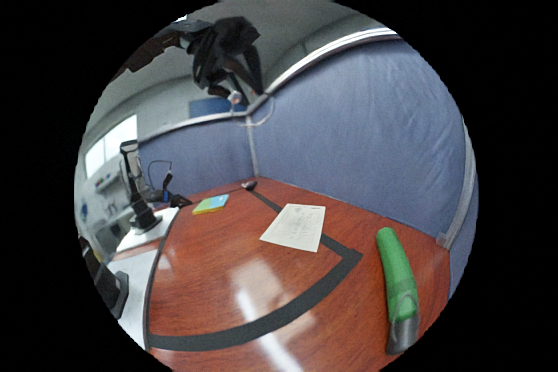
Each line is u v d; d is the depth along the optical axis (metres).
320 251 0.226
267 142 0.779
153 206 0.650
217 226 0.368
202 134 0.751
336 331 0.074
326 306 0.117
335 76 0.233
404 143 0.166
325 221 0.322
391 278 0.091
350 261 0.182
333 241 0.245
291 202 0.472
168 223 0.384
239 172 1.013
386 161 0.230
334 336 0.067
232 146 0.914
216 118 0.752
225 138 0.858
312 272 0.183
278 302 0.138
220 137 0.833
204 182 0.868
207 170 0.857
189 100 1.002
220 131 0.817
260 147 0.905
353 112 0.258
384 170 0.243
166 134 0.584
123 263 0.119
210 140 0.799
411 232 0.173
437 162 0.088
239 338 0.078
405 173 0.189
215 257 0.239
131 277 0.097
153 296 0.097
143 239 0.263
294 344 0.069
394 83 0.100
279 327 0.097
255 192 0.647
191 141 0.717
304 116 0.433
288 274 0.188
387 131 0.195
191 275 0.182
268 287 0.167
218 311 0.118
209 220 0.411
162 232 0.318
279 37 0.511
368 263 0.163
